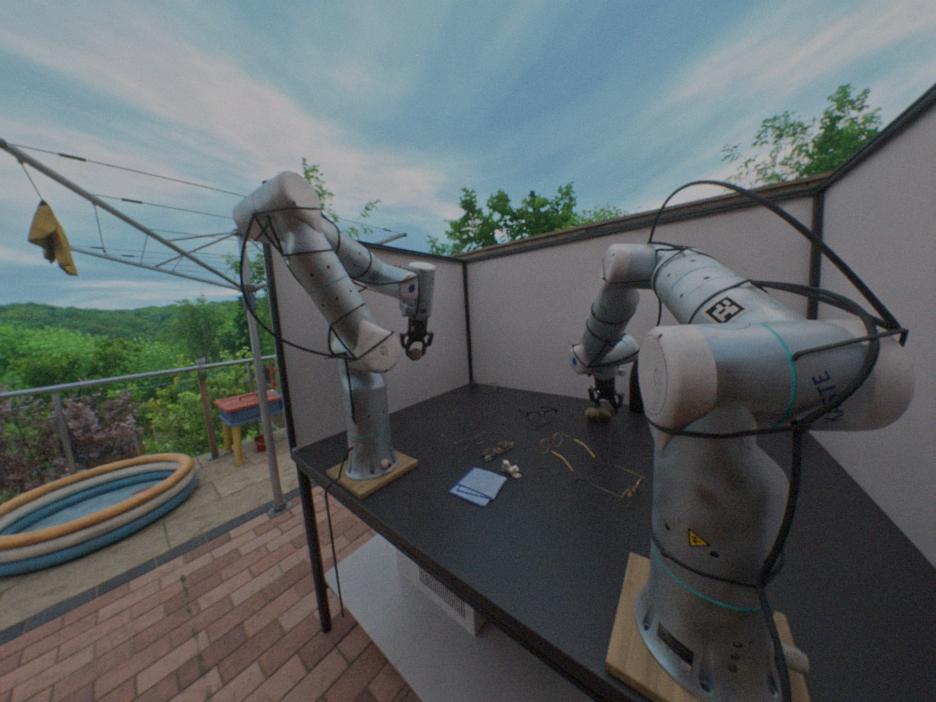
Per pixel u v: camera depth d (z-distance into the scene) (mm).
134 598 1216
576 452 873
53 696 861
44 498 1777
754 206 928
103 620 1118
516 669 750
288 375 982
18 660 961
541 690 702
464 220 10184
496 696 696
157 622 1115
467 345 1798
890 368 227
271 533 1602
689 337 288
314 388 1054
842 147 7478
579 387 1392
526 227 7950
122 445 4040
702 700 289
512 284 1561
